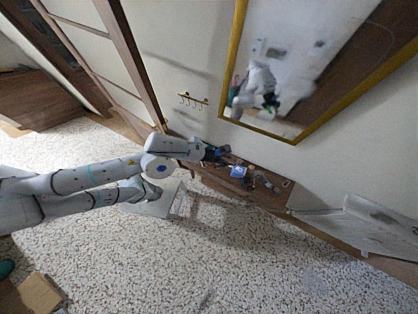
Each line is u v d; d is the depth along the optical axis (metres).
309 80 0.458
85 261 1.199
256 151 0.972
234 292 1.134
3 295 1.045
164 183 1.127
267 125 0.703
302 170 0.890
